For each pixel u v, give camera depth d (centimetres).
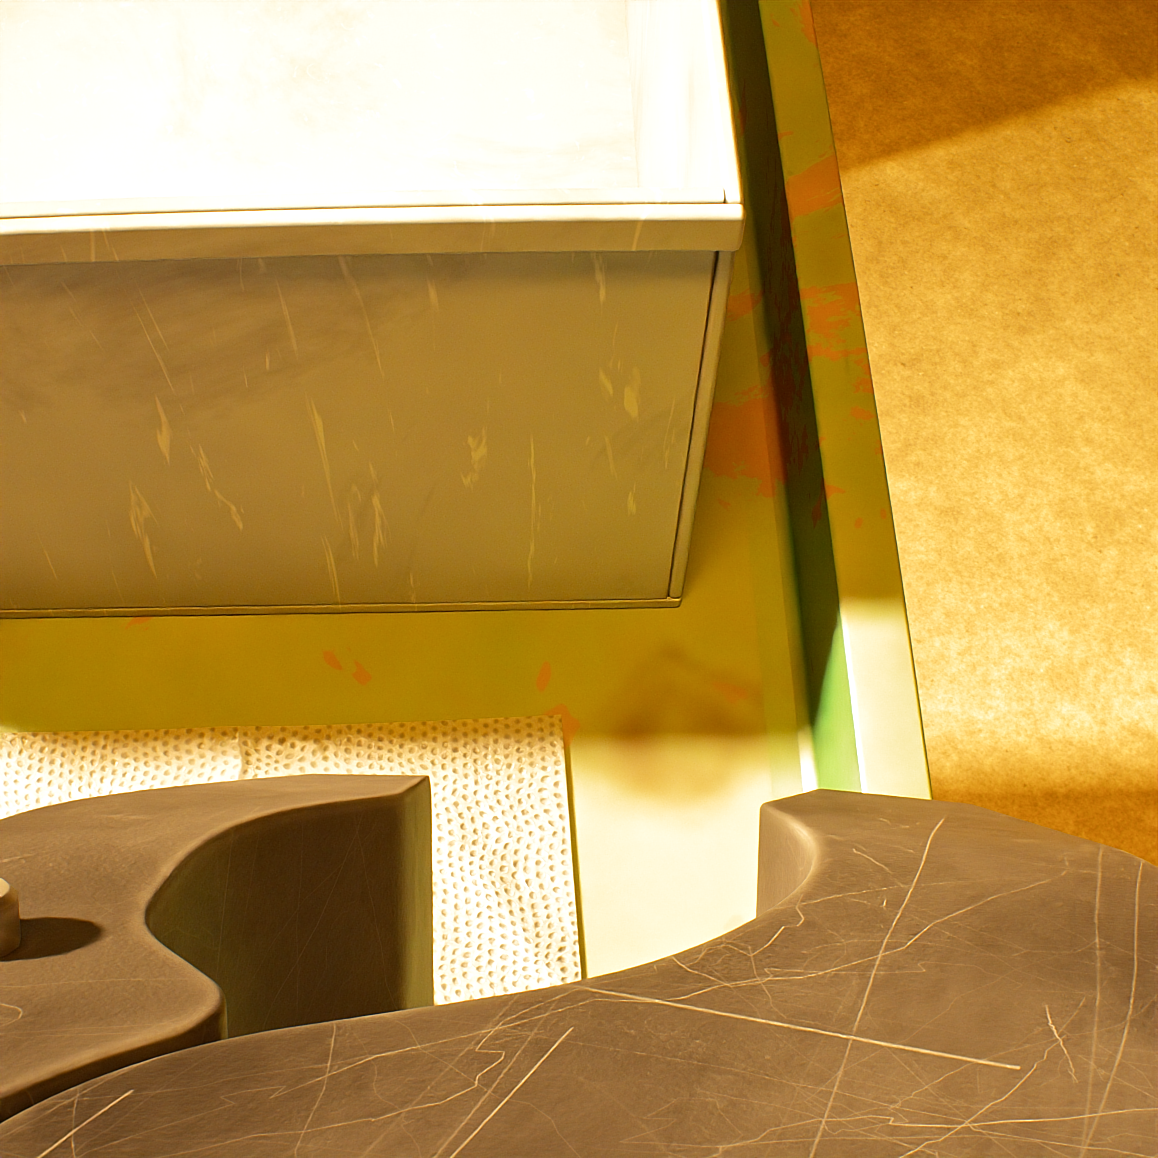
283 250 24.5
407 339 26.9
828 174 35.4
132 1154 6.4
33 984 8.0
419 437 29.2
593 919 31.5
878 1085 7.1
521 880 31.7
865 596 30.4
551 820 32.3
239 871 11.0
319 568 32.9
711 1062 7.3
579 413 28.7
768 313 38.0
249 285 25.6
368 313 26.3
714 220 24.2
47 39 42.2
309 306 26.1
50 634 34.2
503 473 30.3
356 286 25.7
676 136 30.8
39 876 9.6
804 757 33.1
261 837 11.3
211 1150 6.4
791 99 36.5
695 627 34.5
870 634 30.1
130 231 24.0
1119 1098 6.9
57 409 28.2
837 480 31.6
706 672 34.0
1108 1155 6.4
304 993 12.0
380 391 28.0
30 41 42.1
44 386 27.6
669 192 24.4
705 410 28.8
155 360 27.1
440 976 30.8
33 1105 7.0
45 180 39.8
